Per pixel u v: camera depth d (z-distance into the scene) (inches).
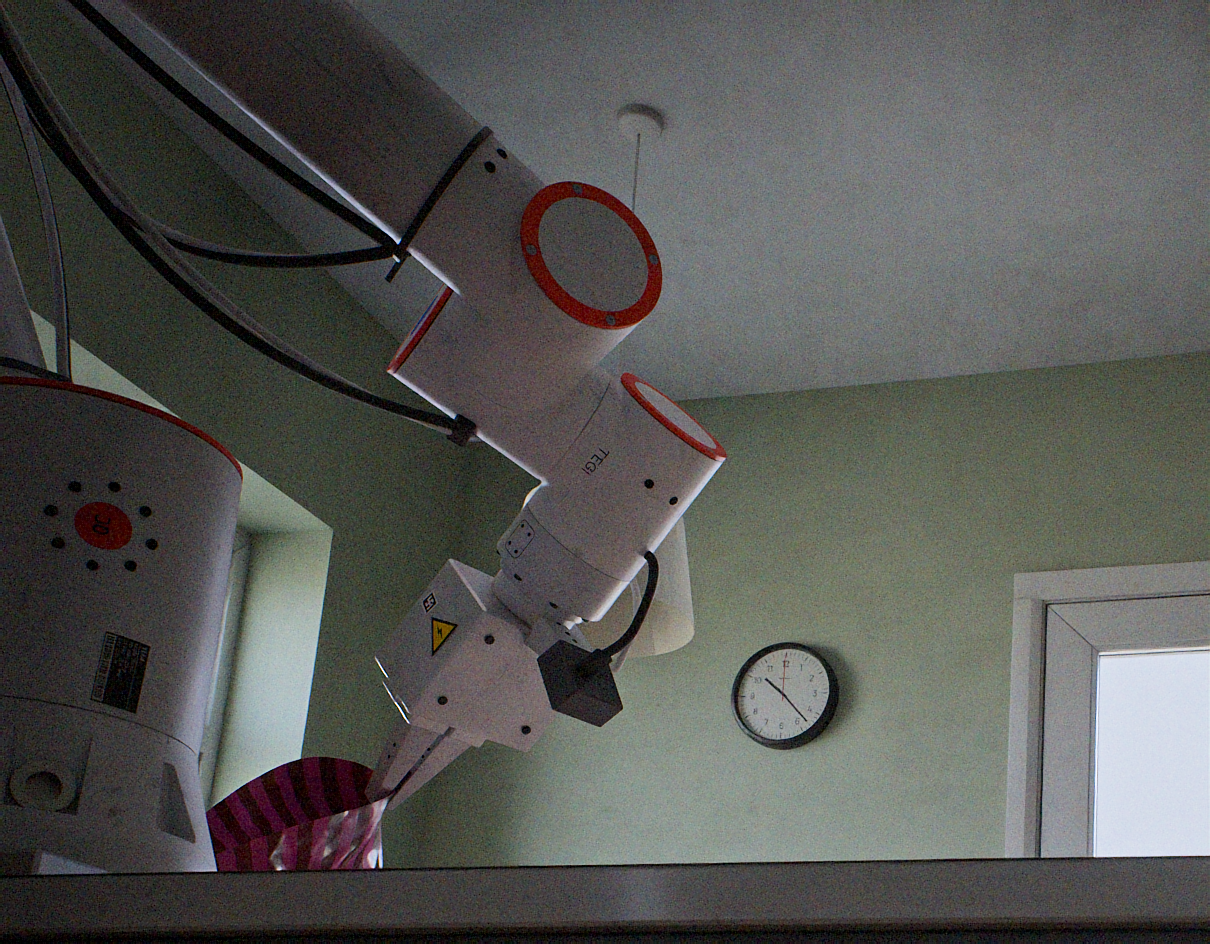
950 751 145.18
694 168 128.63
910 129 123.20
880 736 147.19
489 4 114.14
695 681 153.19
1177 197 129.35
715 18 113.92
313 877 23.17
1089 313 144.57
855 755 147.28
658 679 154.18
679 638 117.59
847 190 130.13
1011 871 20.92
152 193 125.28
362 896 22.92
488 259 35.14
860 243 136.45
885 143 124.77
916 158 126.19
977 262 138.19
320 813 44.98
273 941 23.49
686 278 142.37
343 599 144.86
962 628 148.08
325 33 33.35
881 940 21.48
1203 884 20.32
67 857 26.49
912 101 120.41
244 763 139.57
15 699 27.21
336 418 145.00
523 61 118.94
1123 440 149.17
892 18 113.05
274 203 136.34
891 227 134.26
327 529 143.90
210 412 129.77
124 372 121.46
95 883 23.91
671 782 150.99
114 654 28.08
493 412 39.14
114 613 28.20
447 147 34.39
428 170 34.30
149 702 28.47
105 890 23.84
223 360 131.50
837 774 147.21
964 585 149.17
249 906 23.27
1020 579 147.29
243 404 133.47
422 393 39.39
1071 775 141.87
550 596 41.31
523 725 43.87
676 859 148.79
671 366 155.99
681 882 21.91
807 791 147.47
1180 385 149.25
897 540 152.04
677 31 115.25
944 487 152.32
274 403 137.11
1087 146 124.16
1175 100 119.32
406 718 42.78
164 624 28.87
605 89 121.03
